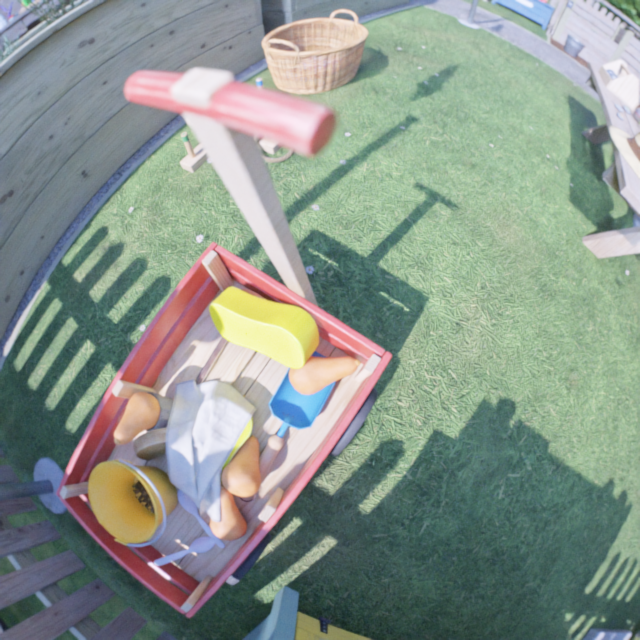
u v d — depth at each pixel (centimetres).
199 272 54.5
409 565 60.1
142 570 38.5
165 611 53.3
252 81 112.3
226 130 14.8
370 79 112.3
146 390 55.0
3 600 18.7
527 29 185.1
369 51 123.1
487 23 169.1
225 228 87.4
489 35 153.1
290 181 92.3
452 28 148.8
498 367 75.3
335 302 80.7
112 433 52.0
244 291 59.8
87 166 83.0
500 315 79.5
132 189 93.9
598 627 37.4
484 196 91.8
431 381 74.7
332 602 56.9
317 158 95.3
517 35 167.9
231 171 19.4
